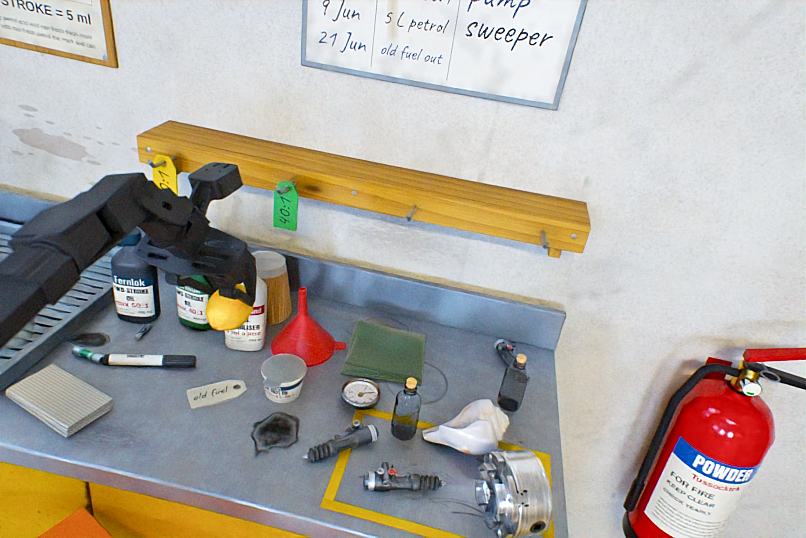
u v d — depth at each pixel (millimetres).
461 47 936
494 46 926
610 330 1130
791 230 981
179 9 1011
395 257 1149
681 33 881
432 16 924
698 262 1034
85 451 802
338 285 1159
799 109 899
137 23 1037
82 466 787
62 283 499
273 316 1078
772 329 1066
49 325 995
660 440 1087
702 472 1034
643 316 1102
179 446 824
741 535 1294
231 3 989
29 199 1210
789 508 1236
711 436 1003
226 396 911
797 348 976
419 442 883
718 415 1000
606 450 1265
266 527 811
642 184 991
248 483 785
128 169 1178
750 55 879
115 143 1157
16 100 1156
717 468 1018
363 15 944
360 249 1157
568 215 959
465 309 1126
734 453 997
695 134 940
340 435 853
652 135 952
